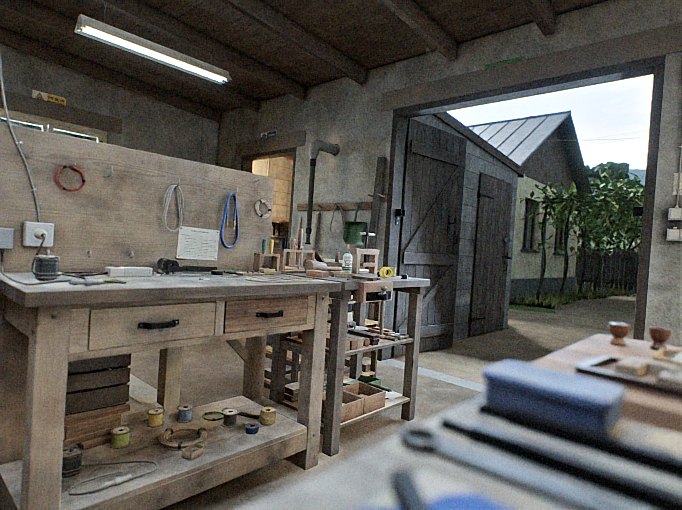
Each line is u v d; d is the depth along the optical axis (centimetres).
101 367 201.1
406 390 263.3
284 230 691.4
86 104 475.7
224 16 352.8
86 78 474.2
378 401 240.1
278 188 677.6
